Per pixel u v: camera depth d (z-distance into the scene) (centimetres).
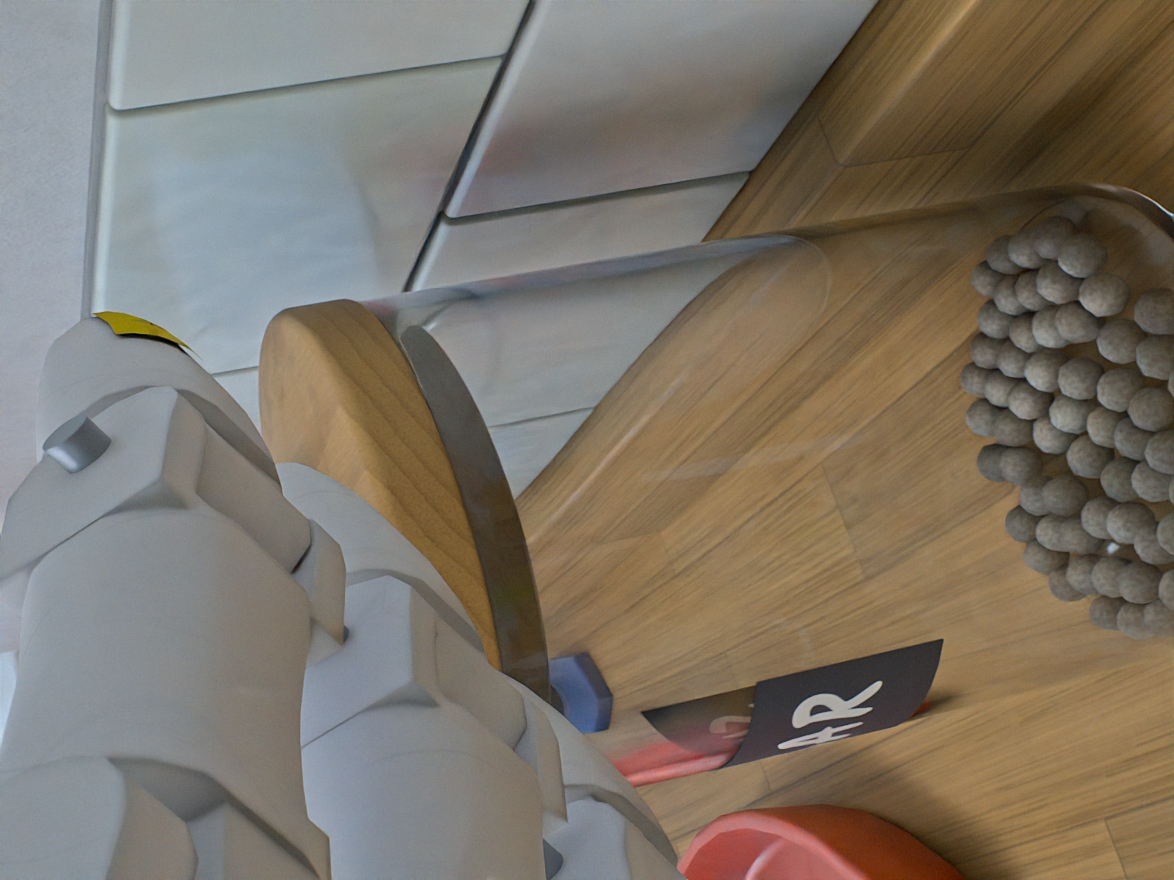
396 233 45.7
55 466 12.4
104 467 11.9
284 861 9.2
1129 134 43.8
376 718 12.3
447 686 13.2
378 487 36.4
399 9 35.8
